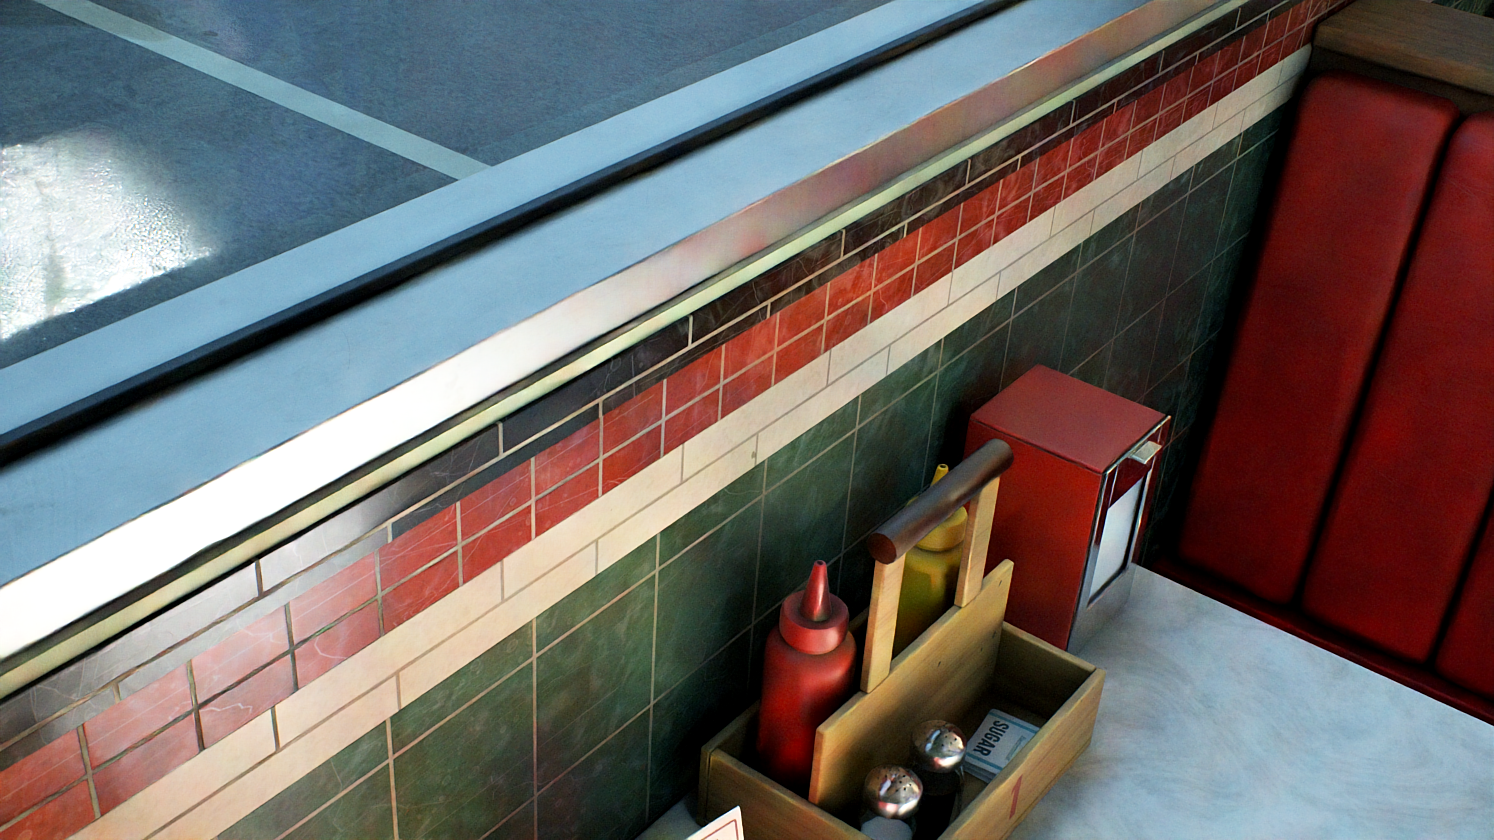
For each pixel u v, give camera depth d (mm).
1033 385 1307
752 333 1025
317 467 773
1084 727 1214
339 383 793
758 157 1041
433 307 859
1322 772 1237
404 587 845
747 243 996
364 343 825
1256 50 1564
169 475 724
